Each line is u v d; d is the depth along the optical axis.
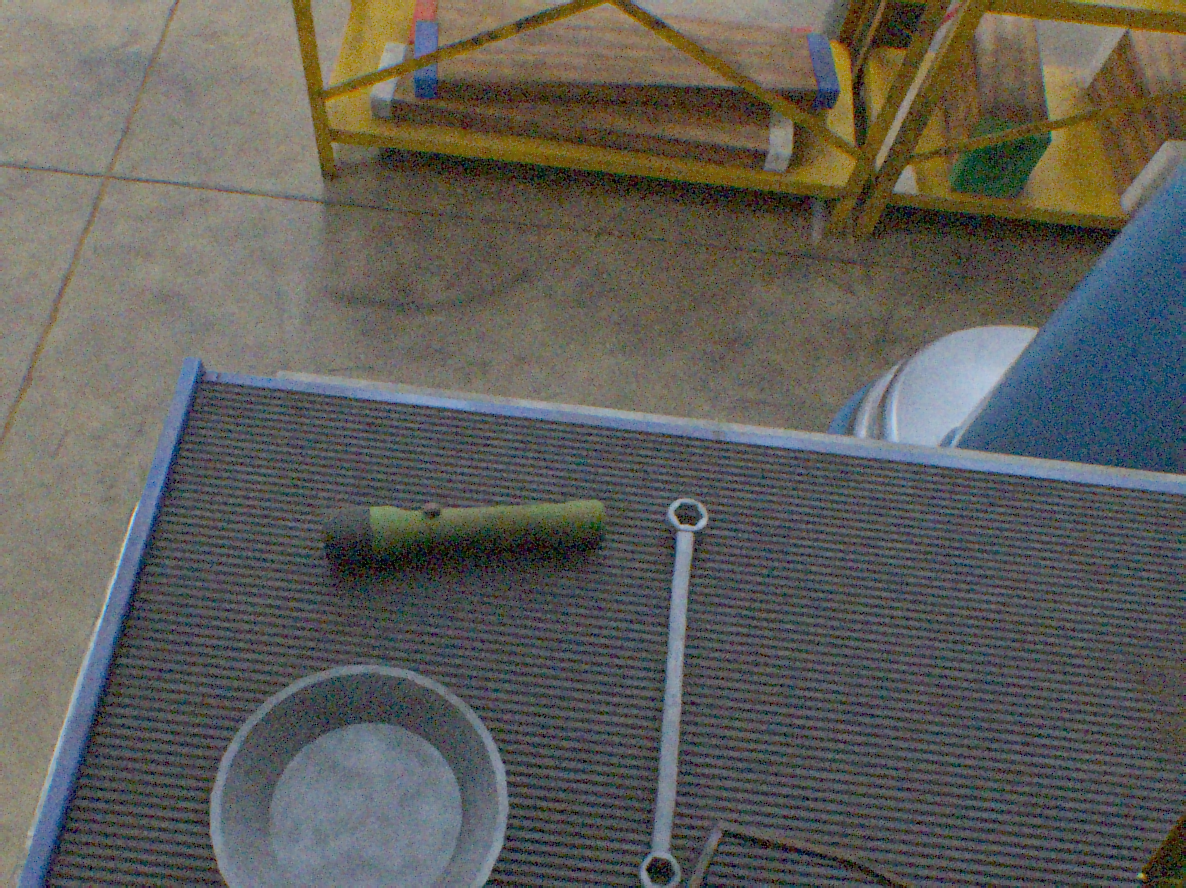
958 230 2.032
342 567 0.535
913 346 1.897
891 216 2.041
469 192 2.025
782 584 0.541
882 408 1.503
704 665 0.519
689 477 0.568
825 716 0.509
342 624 0.521
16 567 1.627
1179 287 0.993
